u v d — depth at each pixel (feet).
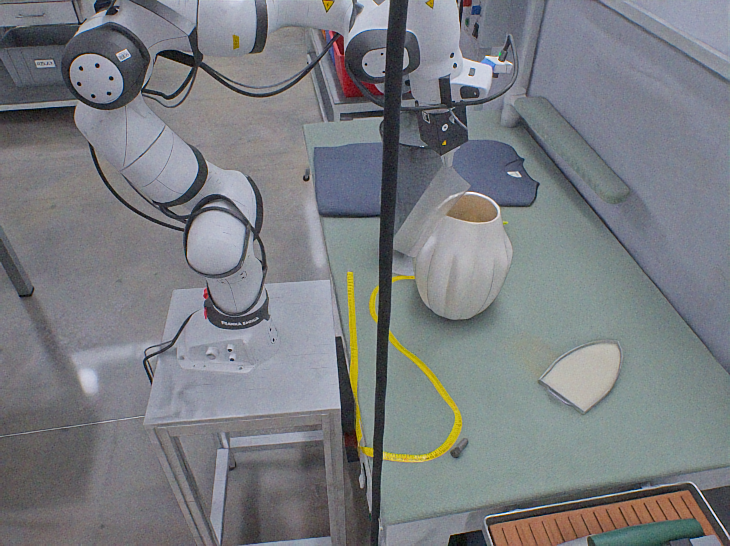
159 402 3.747
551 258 4.898
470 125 6.760
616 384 3.885
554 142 5.423
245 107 13.044
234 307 3.649
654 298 4.527
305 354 4.062
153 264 8.848
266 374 3.926
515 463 3.435
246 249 3.206
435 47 2.737
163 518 5.826
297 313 4.372
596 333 4.240
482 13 6.640
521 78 6.736
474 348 4.124
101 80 2.486
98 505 5.927
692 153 4.315
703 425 3.641
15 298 8.263
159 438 3.781
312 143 6.415
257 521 5.806
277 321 4.307
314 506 5.927
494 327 4.282
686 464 3.436
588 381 3.892
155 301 8.227
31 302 8.201
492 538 3.140
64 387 7.066
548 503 3.458
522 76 6.720
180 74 14.468
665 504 3.279
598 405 3.754
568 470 3.402
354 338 4.192
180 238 9.347
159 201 3.151
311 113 12.825
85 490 6.051
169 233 9.448
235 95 13.531
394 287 4.613
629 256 4.926
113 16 2.621
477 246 3.754
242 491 6.049
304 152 11.496
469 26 7.099
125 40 2.501
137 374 7.224
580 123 5.832
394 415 3.690
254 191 3.544
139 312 8.057
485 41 6.820
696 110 4.226
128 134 2.863
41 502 5.949
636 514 3.224
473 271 3.827
